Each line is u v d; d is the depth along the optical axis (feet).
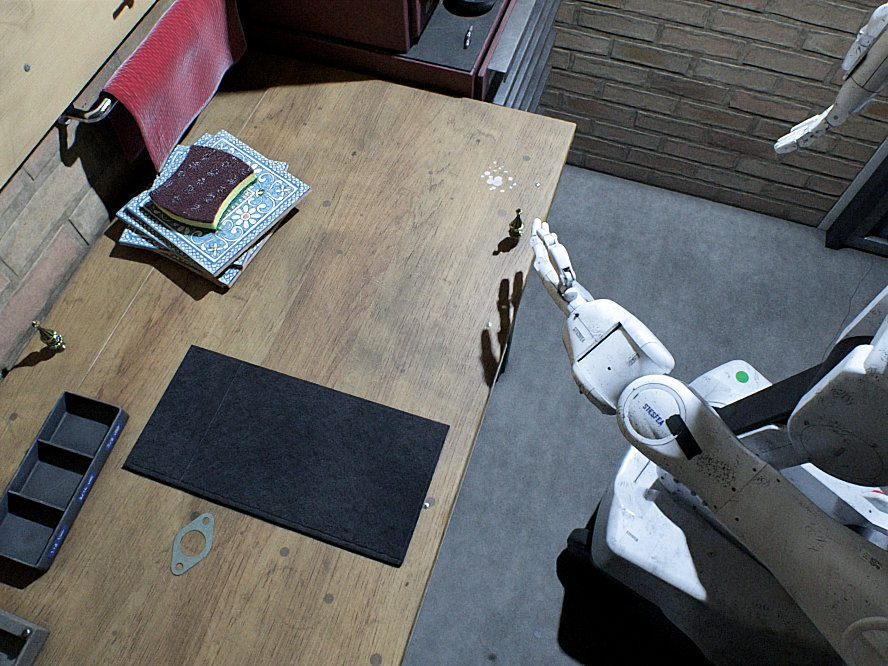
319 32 3.818
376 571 2.616
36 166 2.875
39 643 2.453
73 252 3.247
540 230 2.775
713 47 5.672
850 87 1.880
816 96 5.737
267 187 3.343
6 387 2.988
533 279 6.736
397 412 2.913
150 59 3.043
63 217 3.124
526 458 5.868
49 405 2.947
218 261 3.136
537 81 5.304
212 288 3.230
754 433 3.550
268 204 3.293
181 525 2.700
